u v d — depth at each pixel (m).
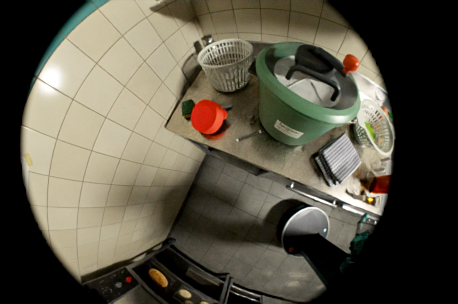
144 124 0.526
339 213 0.679
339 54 0.249
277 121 0.283
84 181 0.308
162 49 0.424
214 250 1.049
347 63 0.081
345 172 0.220
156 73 0.465
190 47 0.557
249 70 0.301
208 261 1.013
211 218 1.195
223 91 0.542
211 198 1.271
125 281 0.364
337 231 0.612
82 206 0.298
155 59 0.423
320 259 0.332
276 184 1.086
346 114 0.127
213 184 1.316
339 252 0.263
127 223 0.575
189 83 0.694
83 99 0.240
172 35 0.421
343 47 0.204
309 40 0.309
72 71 0.168
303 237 0.634
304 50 0.156
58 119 0.178
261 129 0.440
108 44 0.226
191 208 1.305
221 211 1.188
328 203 0.398
